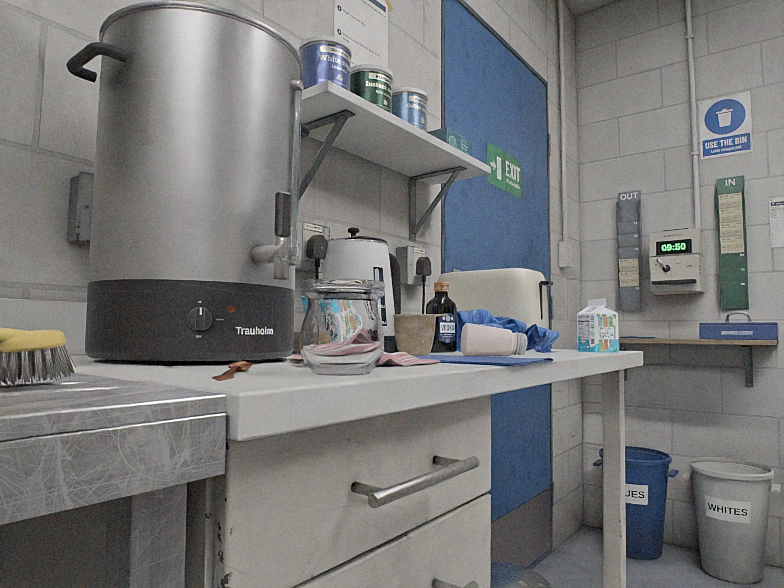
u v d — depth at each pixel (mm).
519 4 2169
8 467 238
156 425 295
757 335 1961
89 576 484
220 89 603
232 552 365
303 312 1166
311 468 427
